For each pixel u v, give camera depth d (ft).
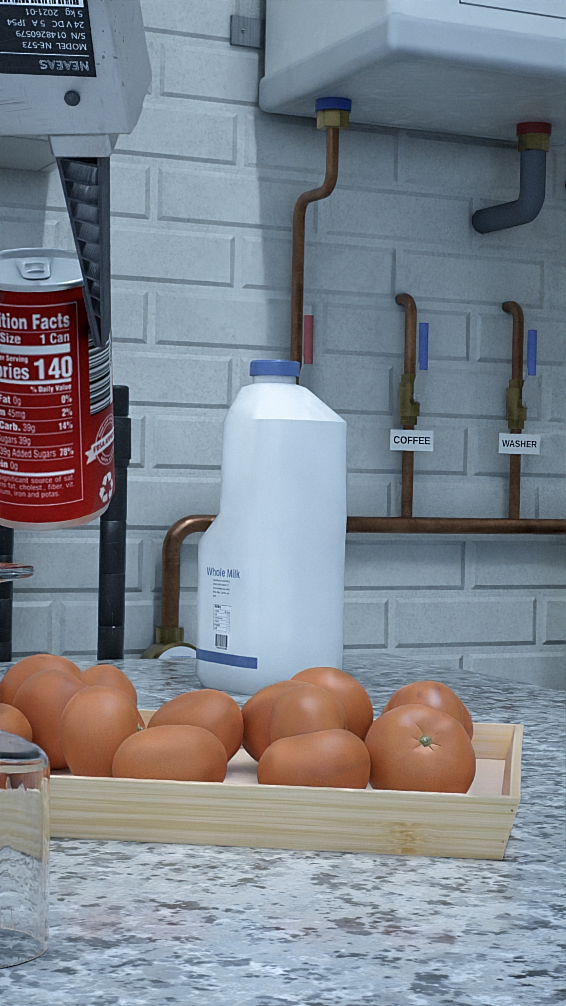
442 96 6.737
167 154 6.995
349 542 7.366
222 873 2.410
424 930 2.123
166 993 1.840
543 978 1.925
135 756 2.613
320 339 7.291
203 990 1.854
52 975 1.898
